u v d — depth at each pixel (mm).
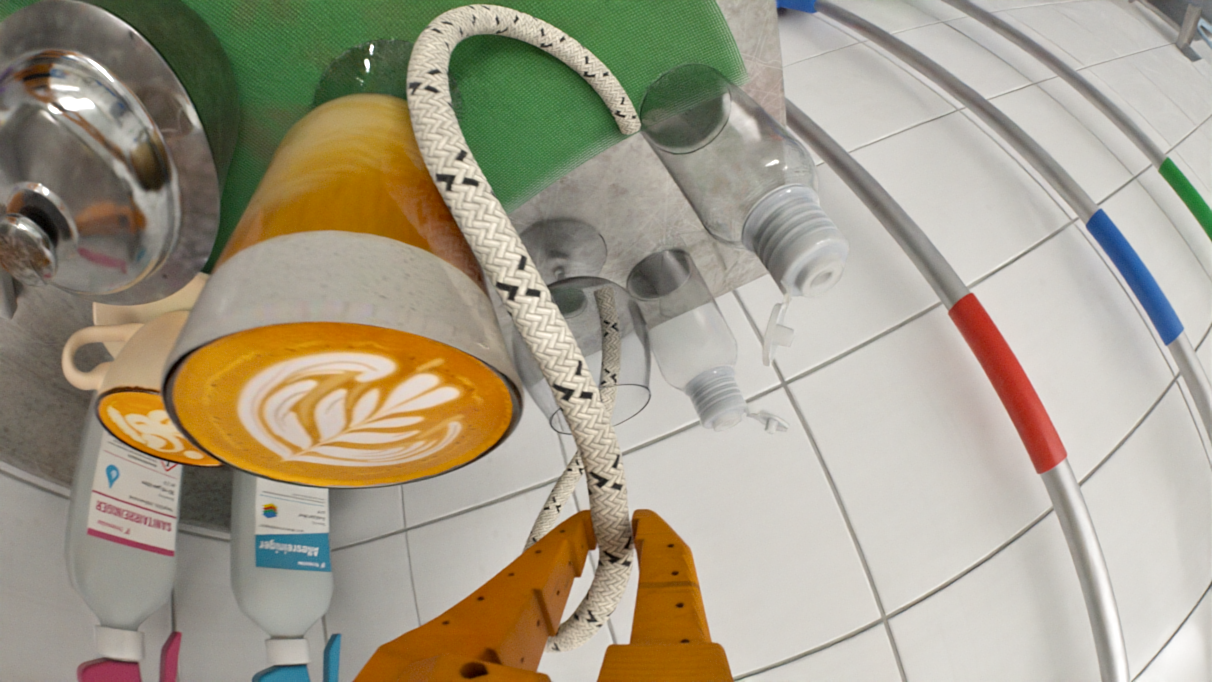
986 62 356
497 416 91
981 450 232
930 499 238
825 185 380
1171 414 138
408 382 70
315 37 114
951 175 325
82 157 53
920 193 334
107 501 146
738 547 282
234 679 241
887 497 253
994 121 277
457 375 73
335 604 386
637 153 208
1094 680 103
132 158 66
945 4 429
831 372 308
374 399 72
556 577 91
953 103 355
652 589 78
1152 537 118
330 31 115
